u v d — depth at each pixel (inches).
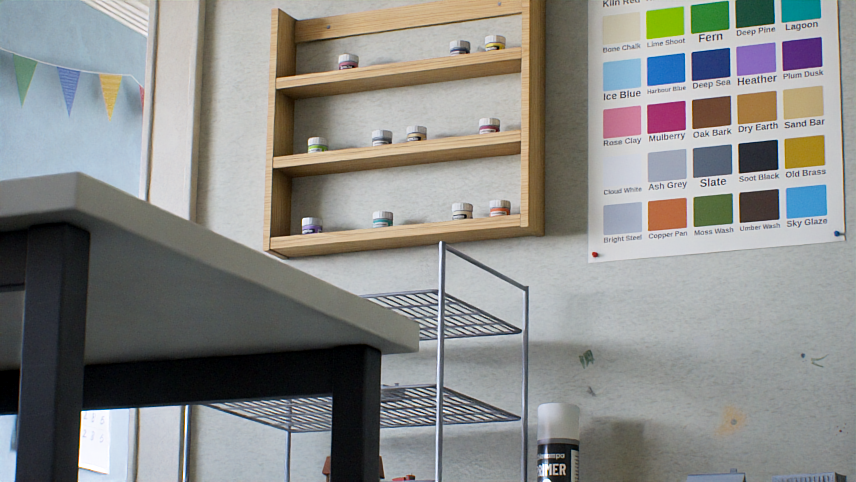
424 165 148.99
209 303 78.16
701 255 139.43
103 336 84.34
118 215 67.59
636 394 139.17
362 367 84.44
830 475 120.97
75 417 66.43
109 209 67.16
